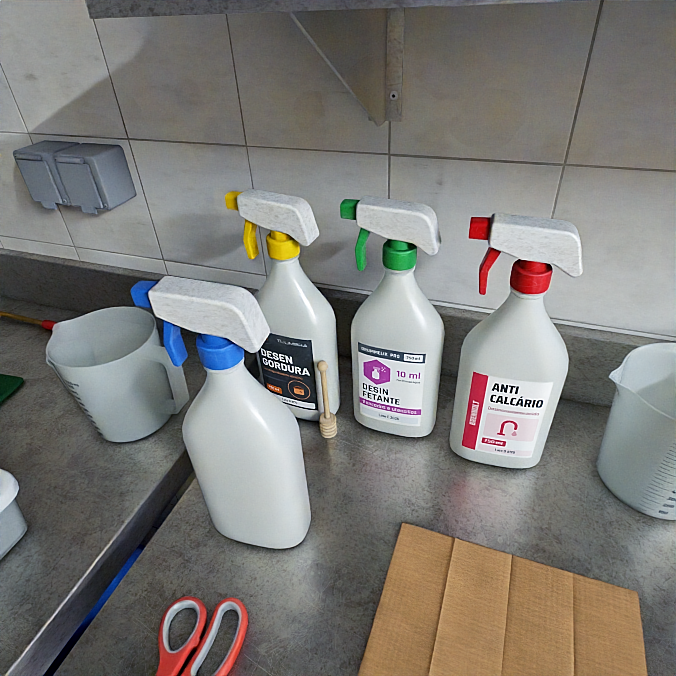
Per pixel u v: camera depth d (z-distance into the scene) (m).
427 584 0.434
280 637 0.408
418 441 0.572
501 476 0.527
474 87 0.469
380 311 0.487
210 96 0.570
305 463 0.553
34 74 0.638
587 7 0.406
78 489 0.563
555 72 0.440
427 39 0.460
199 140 0.609
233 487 0.417
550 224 0.389
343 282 0.657
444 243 0.573
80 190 0.648
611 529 0.472
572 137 0.465
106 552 0.503
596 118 0.449
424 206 0.435
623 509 0.488
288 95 0.536
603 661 0.380
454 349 0.631
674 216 0.472
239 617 0.412
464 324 0.604
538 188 0.502
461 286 0.598
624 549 0.455
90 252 0.802
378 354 0.510
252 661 0.394
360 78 0.421
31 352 0.784
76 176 0.636
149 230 0.727
